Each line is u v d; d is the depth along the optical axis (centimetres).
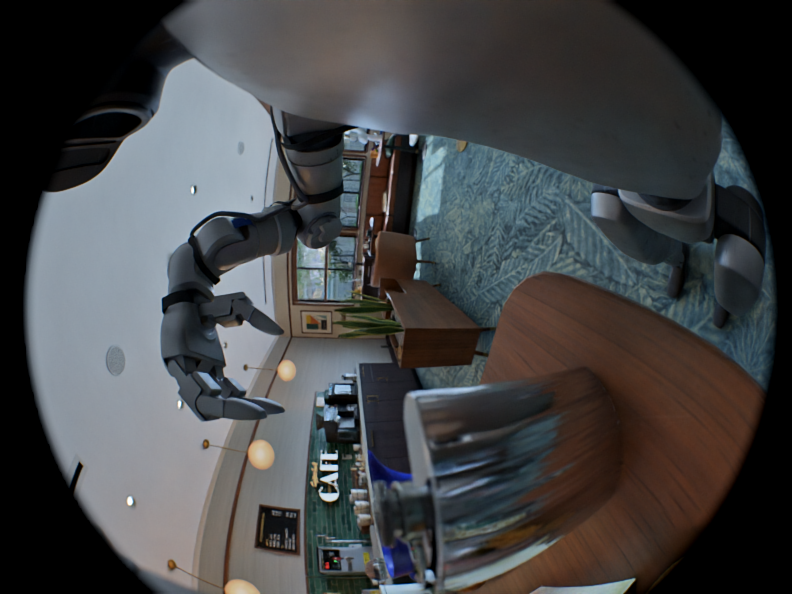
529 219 123.6
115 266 67.2
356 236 465.7
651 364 6.7
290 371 317.7
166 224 119.0
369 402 266.3
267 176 334.2
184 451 125.2
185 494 99.2
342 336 165.4
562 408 8.3
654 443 5.2
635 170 6.4
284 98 6.9
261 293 389.3
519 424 7.6
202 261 17.7
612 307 9.6
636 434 6.6
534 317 16.4
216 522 109.3
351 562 101.9
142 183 75.1
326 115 9.1
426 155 318.7
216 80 98.3
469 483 5.9
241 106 170.4
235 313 18.3
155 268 114.0
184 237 149.9
